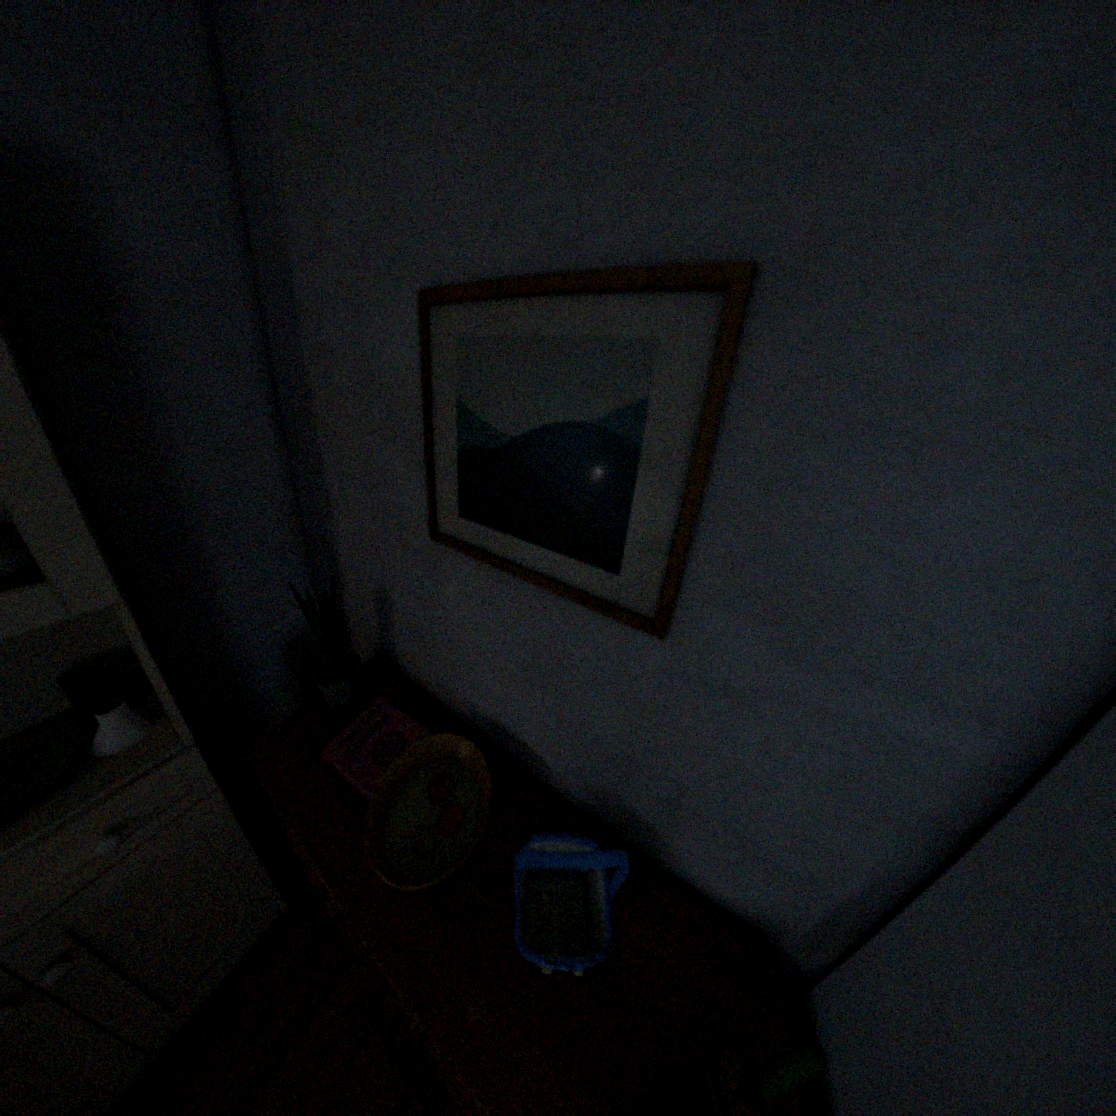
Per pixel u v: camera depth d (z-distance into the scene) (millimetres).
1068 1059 211
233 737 1016
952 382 256
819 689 385
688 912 555
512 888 560
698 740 499
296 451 968
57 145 505
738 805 493
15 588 406
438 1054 474
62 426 584
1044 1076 221
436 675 876
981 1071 260
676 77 294
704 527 407
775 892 501
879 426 291
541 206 397
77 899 513
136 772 579
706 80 284
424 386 574
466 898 538
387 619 940
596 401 428
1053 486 239
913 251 248
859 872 418
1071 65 182
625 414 413
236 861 782
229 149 716
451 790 653
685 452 388
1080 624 250
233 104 671
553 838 543
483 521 602
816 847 442
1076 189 195
